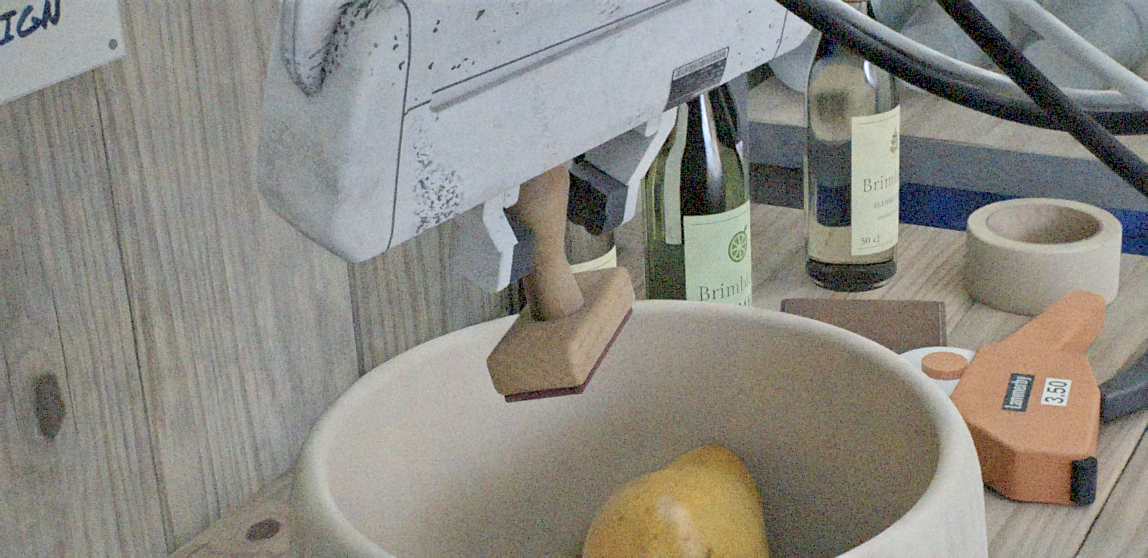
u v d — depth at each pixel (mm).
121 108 970
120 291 989
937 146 1492
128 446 1011
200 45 1018
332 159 453
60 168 937
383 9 439
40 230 931
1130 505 1023
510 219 548
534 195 552
